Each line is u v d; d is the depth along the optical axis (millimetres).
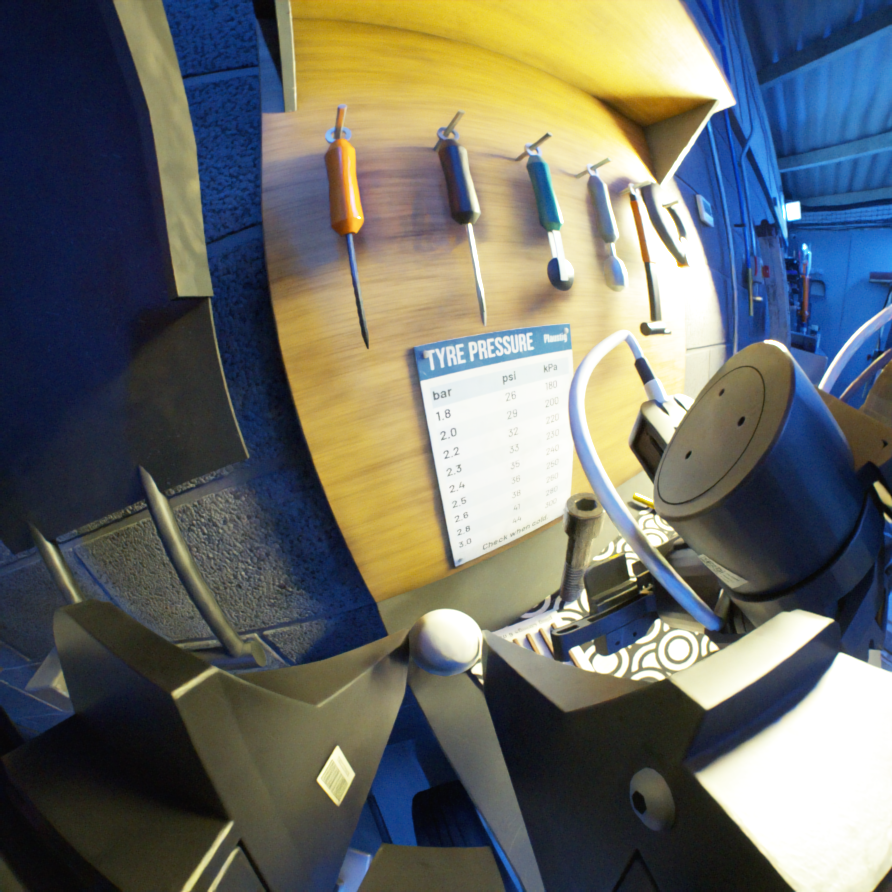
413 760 621
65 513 100
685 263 315
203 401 154
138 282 95
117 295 89
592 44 102
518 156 216
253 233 186
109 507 127
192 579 159
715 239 473
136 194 62
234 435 170
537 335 313
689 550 109
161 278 105
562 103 195
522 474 372
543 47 120
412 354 271
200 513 247
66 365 81
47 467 86
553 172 243
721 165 402
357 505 300
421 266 243
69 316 70
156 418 138
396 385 275
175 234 72
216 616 168
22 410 65
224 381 159
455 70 143
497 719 51
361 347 250
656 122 215
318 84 112
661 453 123
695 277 459
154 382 131
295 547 309
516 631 287
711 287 509
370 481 297
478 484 349
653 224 287
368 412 273
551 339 322
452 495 340
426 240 235
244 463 258
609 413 410
